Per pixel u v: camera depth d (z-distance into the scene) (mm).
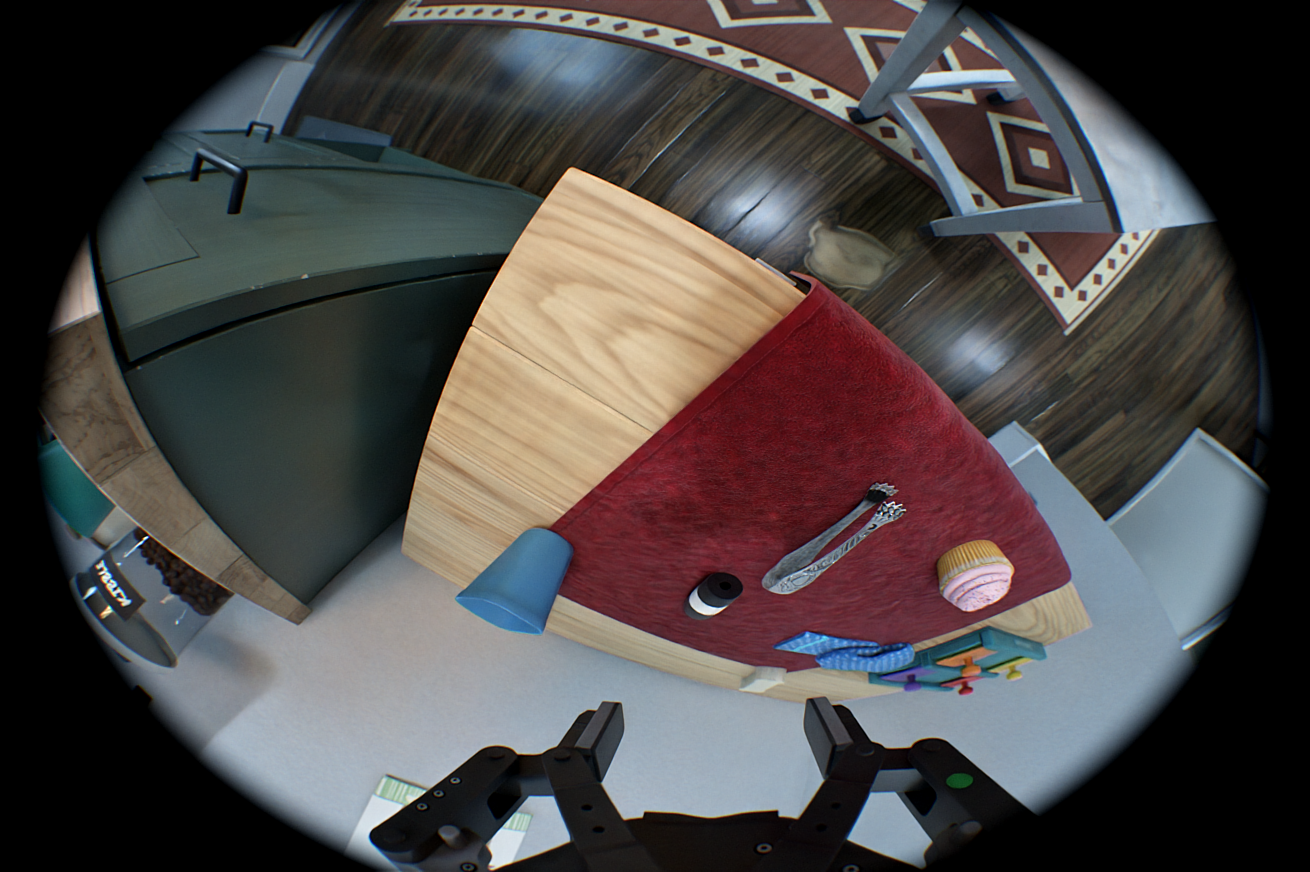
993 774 177
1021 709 260
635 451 232
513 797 51
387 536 495
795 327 162
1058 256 469
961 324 664
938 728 352
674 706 502
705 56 408
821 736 73
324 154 258
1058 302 534
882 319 717
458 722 322
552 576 268
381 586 428
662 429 216
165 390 68
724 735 480
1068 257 458
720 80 451
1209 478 358
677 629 389
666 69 449
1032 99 94
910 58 169
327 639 314
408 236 191
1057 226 209
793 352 170
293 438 178
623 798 303
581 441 242
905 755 51
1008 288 572
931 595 260
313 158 227
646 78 472
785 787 394
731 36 354
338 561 375
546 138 605
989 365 694
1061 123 92
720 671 491
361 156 532
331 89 452
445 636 426
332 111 524
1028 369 661
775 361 176
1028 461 650
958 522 206
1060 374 631
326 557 330
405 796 174
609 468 251
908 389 165
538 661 471
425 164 595
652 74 462
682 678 562
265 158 164
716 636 382
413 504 362
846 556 248
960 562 203
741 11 289
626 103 524
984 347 674
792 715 574
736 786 377
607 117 554
